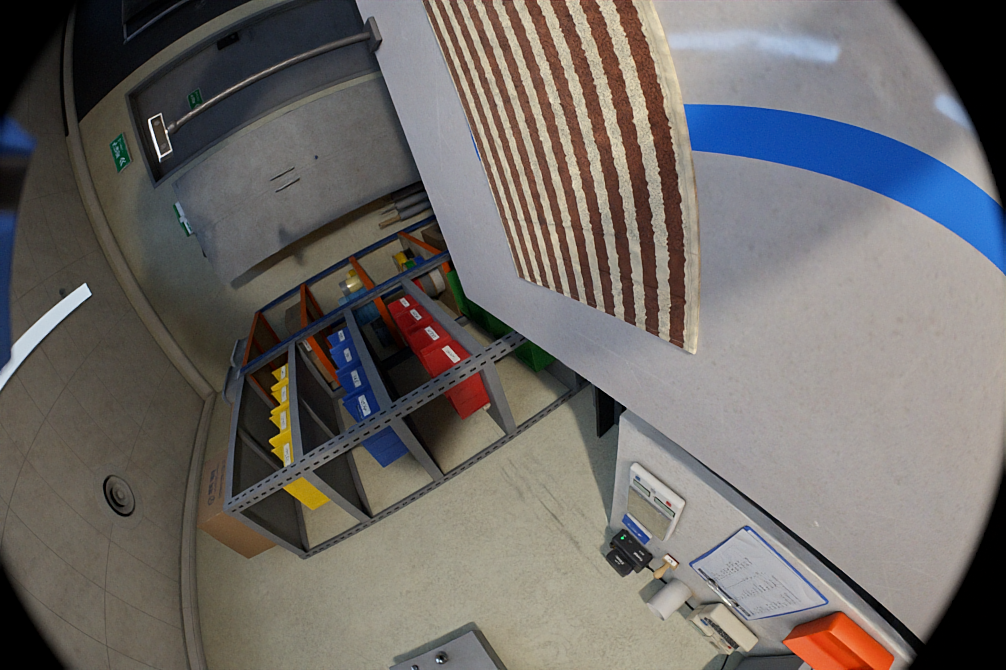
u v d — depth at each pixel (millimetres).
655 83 152
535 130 278
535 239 393
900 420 84
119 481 893
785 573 261
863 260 93
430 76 370
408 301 1560
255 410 1419
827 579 190
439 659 612
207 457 1681
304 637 763
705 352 248
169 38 816
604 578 793
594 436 1205
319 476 997
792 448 188
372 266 2643
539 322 517
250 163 1479
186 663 517
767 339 183
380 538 1082
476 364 1030
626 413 543
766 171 128
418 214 2638
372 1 339
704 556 465
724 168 153
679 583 607
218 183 1419
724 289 202
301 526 1168
